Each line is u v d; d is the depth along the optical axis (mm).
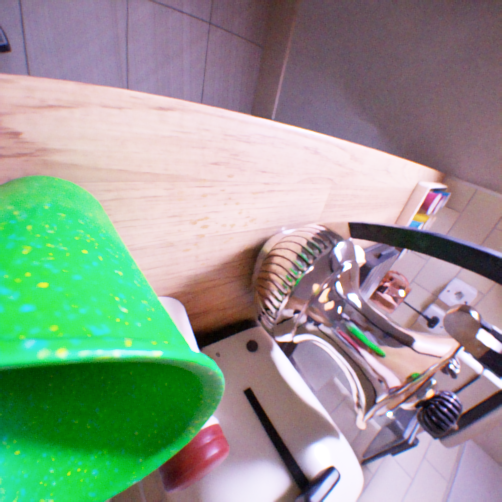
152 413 61
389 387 119
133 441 58
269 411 171
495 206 407
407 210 390
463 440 222
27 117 70
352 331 148
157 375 65
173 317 149
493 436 434
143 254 132
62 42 550
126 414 63
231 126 120
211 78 855
